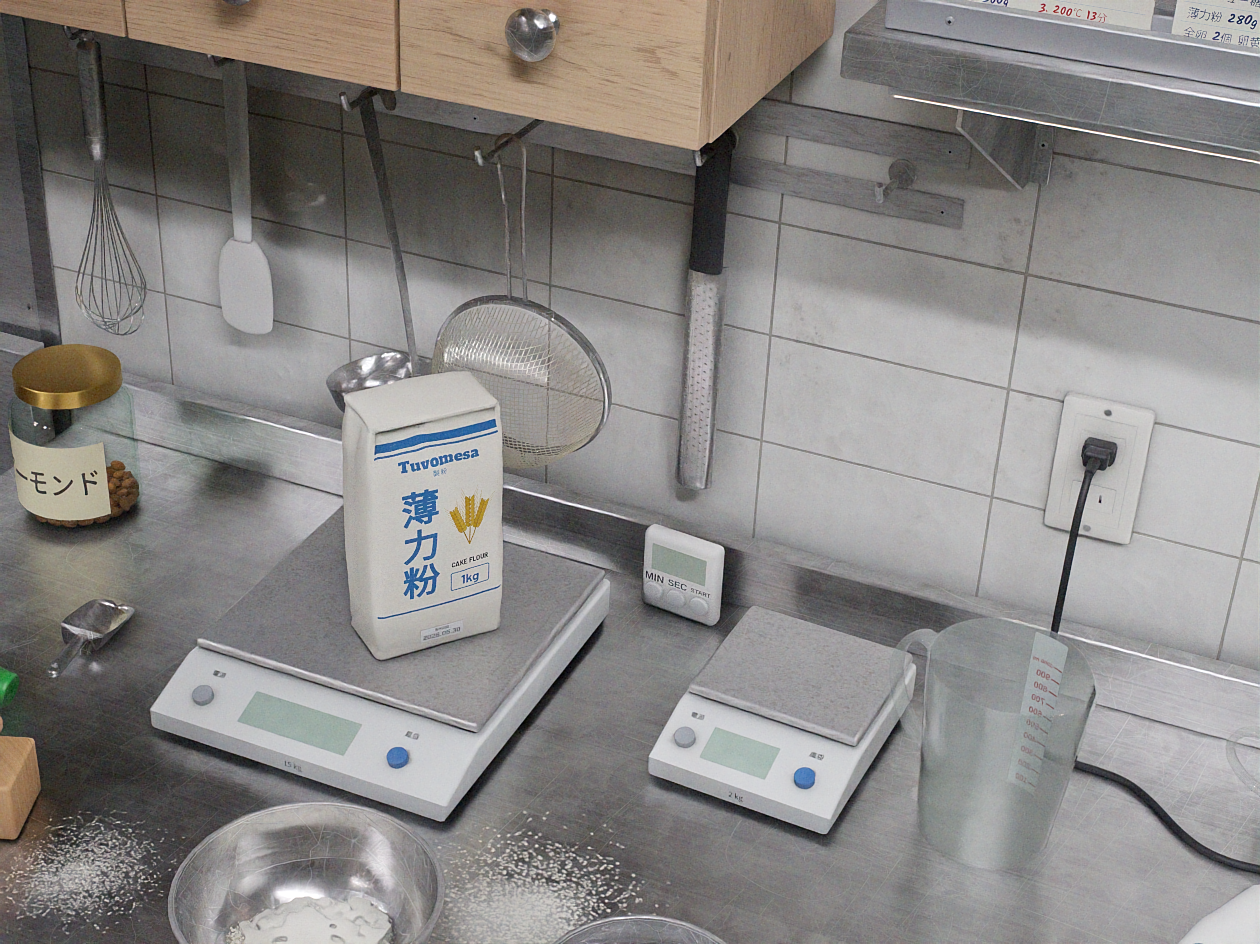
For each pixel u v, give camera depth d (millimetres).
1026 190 1489
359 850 1381
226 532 1804
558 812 1493
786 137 1548
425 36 1317
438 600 1551
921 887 1439
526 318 1725
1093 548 1606
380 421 1463
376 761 1493
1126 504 1568
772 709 1528
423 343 1783
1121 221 1471
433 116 1666
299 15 1349
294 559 1678
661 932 1312
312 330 1828
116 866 1423
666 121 1275
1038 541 1623
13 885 1403
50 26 1788
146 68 1766
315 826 1380
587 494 1772
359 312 1796
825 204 1561
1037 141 1463
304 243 1785
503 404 1778
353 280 1782
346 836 1381
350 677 1540
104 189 1794
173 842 1448
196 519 1820
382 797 1483
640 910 1407
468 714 1507
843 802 1492
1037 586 1643
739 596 1731
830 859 1461
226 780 1509
